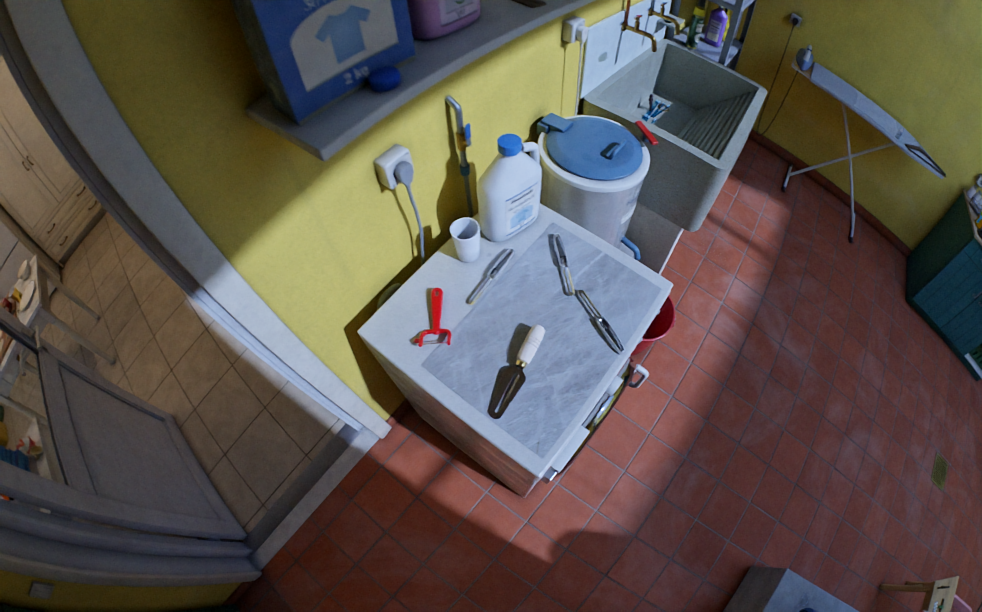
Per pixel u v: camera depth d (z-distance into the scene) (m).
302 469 1.665
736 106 1.564
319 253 0.871
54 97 0.236
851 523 1.368
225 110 0.499
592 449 1.685
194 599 1.057
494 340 0.998
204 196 0.555
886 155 1.798
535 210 1.114
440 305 1.028
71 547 0.547
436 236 1.231
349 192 0.842
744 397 1.742
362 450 1.708
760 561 1.375
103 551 0.672
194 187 0.529
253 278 0.745
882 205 2.060
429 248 1.237
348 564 1.472
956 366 1.655
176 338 1.984
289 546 1.497
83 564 0.547
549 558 1.480
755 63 2.135
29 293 1.271
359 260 1.002
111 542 0.706
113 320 2.063
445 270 1.095
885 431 1.560
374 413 1.532
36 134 1.530
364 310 1.139
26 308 1.232
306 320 0.954
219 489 1.602
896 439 1.525
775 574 1.150
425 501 1.605
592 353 0.974
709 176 1.301
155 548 0.895
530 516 1.567
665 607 1.336
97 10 0.223
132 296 2.144
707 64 1.642
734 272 2.060
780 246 2.138
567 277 1.072
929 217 1.745
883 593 1.117
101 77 0.292
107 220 2.551
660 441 1.682
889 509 1.348
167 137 0.439
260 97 0.534
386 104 0.492
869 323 1.874
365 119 0.480
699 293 2.007
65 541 0.534
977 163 1.145
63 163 1.925
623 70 1.534
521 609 1.382
